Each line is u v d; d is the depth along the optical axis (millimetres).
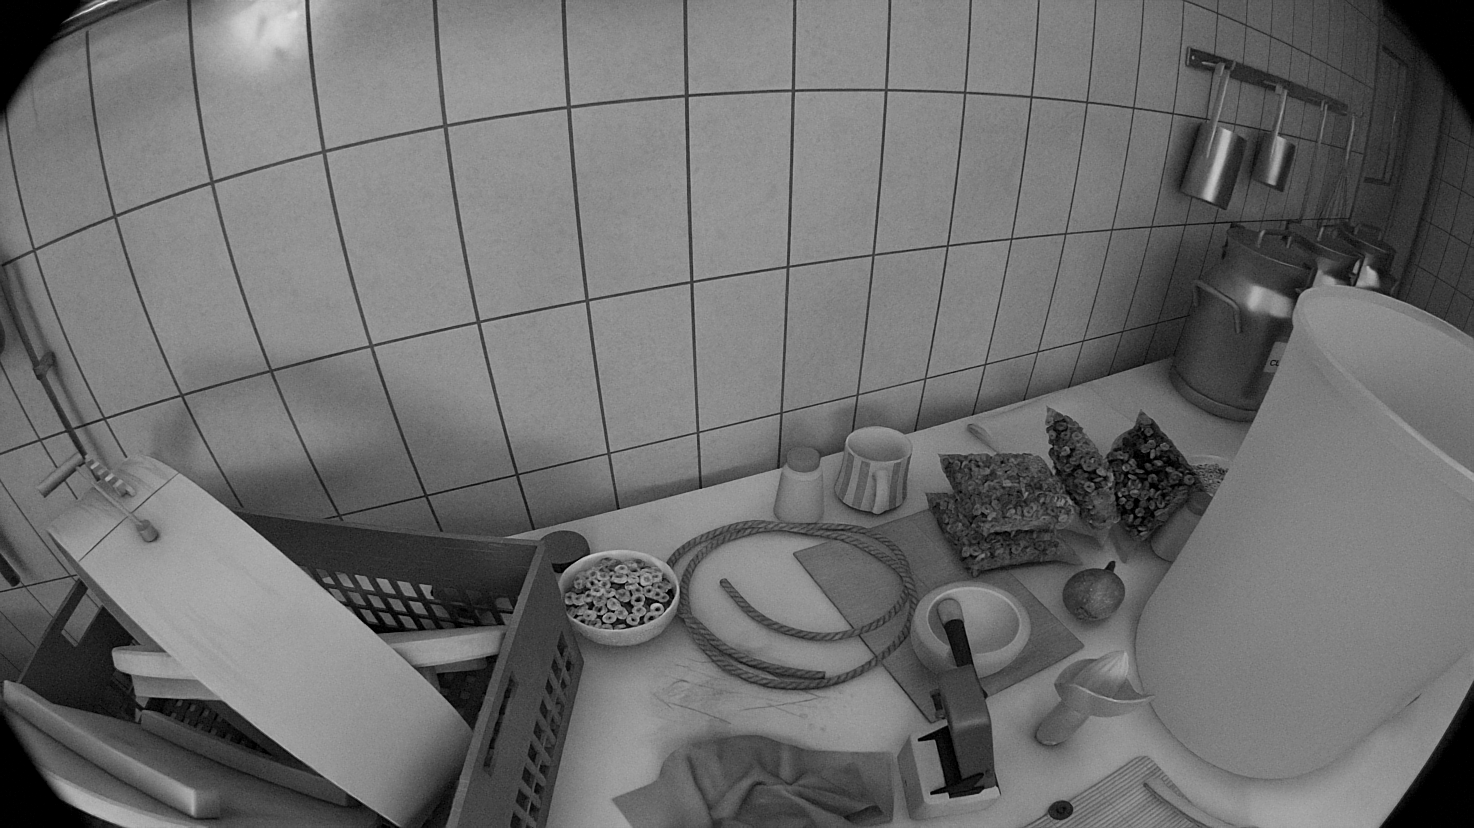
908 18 708
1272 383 533
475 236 693
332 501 809
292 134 539
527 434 874
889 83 760
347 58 517
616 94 656
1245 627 499
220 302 604
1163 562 825
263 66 480
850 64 726
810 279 900
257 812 340
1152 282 1211
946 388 1139
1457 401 501
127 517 335
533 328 789
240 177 539
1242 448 577
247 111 501
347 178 594
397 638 503
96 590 465
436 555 612
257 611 339
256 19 444
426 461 835
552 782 581
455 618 683
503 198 680
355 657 372
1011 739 624
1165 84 915
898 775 599
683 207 769
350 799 452
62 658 434
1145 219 1093
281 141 538
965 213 929
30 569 623
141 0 318
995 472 834
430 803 419
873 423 1118
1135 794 538
